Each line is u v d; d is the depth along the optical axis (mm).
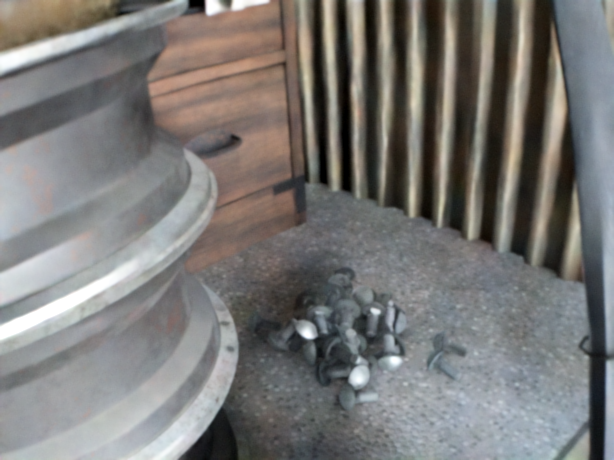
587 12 259
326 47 973
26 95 276
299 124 949
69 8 337
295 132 953
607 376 373
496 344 806
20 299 342
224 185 920
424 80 898
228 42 775
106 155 360
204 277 970
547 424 697
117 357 439
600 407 388
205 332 530
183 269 514
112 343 429
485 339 815
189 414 495
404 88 937
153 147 420
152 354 471
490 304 874
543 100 771
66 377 415
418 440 692
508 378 757
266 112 894
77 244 350
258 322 836
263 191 978
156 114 770
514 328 830
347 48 963
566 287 903
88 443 443
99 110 339
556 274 931
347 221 1082
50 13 326
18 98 274
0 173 309
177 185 421
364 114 1028
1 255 330
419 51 860
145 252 377
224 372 531
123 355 443
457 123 908
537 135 817
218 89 812
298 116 938
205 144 851
